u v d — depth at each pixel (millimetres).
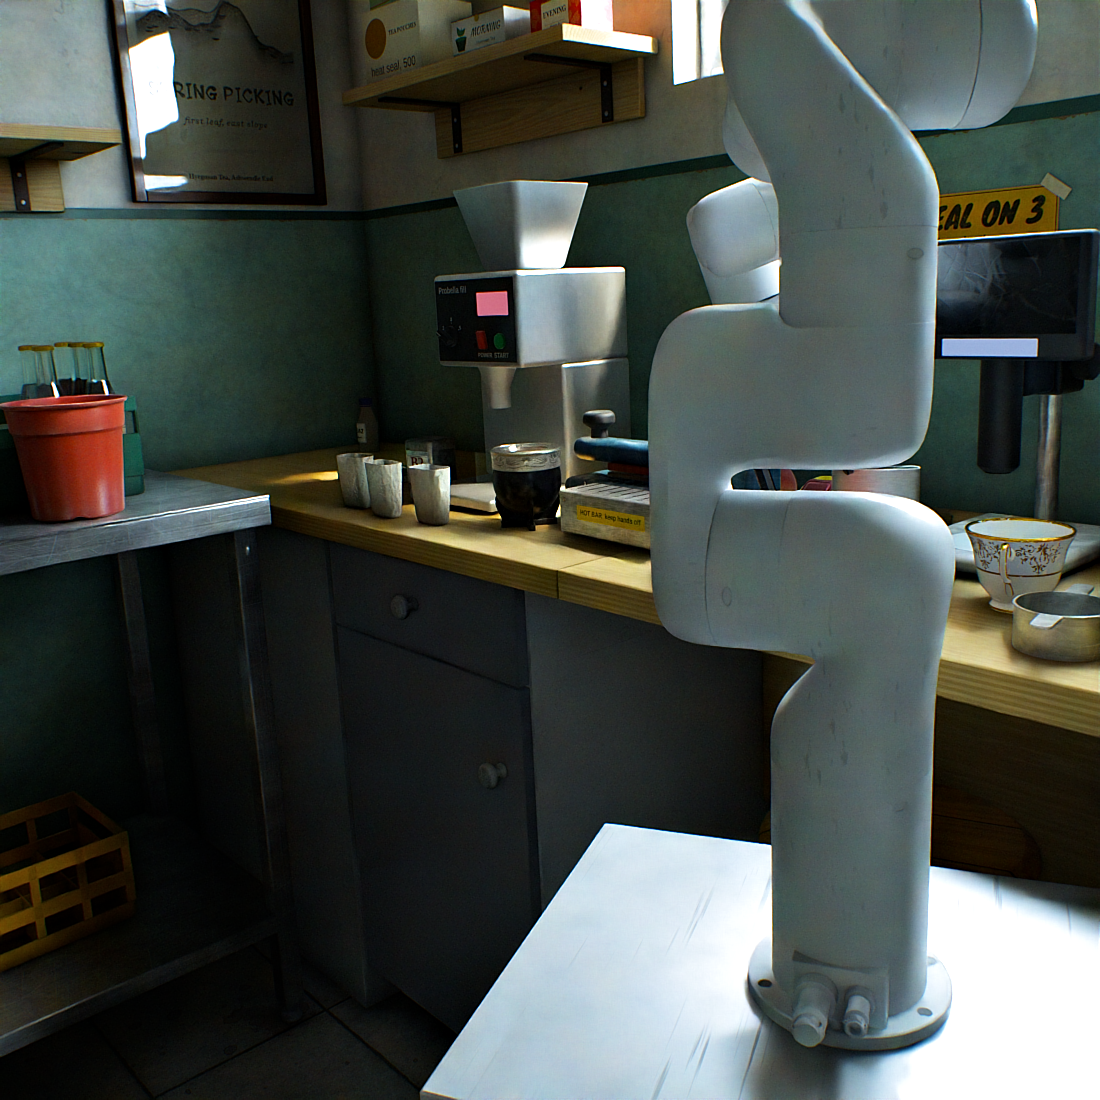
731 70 613
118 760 2179
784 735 653
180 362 2160
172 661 2227
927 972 700
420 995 1738
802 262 593
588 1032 675
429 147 2175
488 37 1787
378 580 1614
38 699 2062
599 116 1803
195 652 2163
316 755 1849
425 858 1653
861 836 634
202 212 2151
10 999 1610
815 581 611
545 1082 634
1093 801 1369
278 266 2270
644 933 775
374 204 2349
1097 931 752
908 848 642
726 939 764
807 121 572
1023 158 1325
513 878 1488
